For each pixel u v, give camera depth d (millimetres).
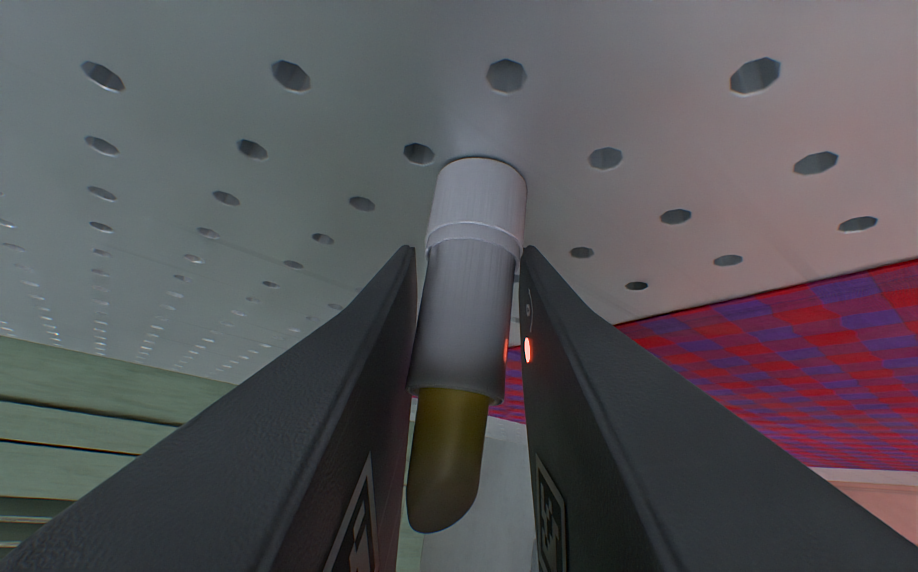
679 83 65
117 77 81
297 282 154
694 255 107
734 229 96
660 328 151
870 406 211
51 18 67
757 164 77
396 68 68
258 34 65
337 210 108
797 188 82
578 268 120
